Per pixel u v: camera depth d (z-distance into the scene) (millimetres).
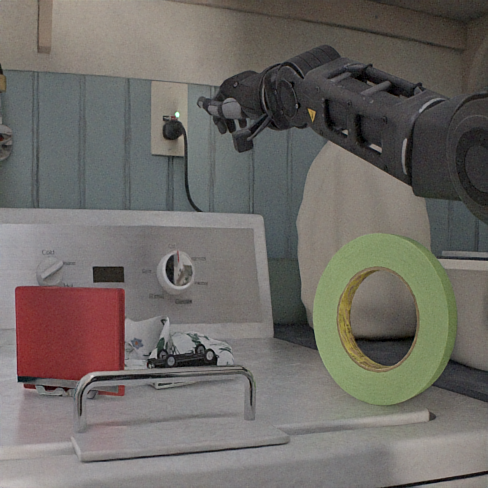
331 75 587
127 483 407
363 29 1200
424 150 480
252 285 1028
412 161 497
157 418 505
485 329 708
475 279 697
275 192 1197
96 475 404
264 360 772
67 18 1054
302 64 612
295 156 1201
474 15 1223
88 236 963
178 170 1139
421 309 514
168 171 1136
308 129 1203
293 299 1206
